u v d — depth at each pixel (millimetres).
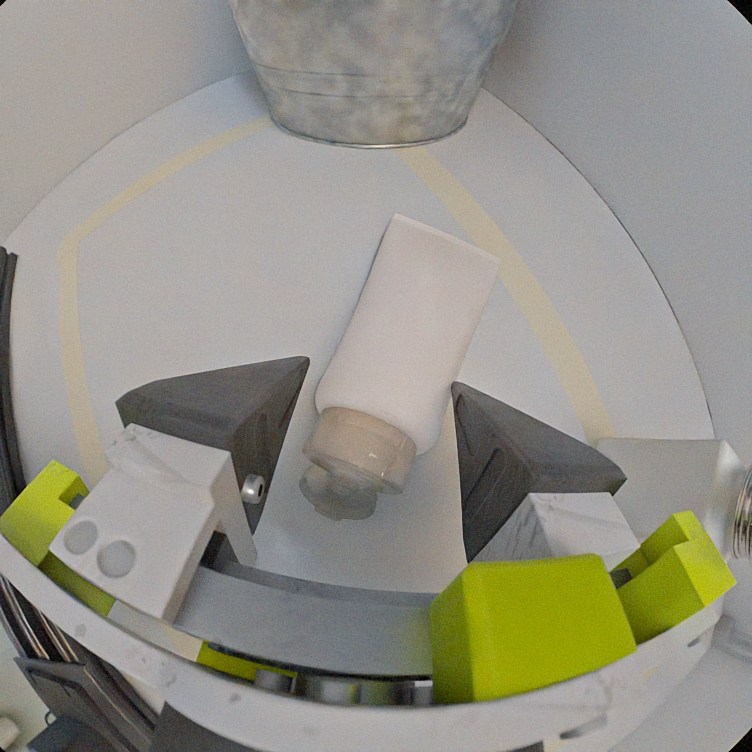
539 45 125
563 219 180
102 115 158
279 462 144
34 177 150
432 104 144
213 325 155
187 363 151
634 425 153
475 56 106
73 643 85
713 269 116
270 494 141
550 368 157
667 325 169
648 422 153
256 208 171
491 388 154
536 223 177
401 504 142
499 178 184
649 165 125
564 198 185
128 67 128
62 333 151
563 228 178
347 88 127
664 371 161
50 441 136
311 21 78
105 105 150
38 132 111
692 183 99
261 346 154
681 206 119
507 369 156
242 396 54
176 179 177
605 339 163
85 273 161
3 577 81
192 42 144
